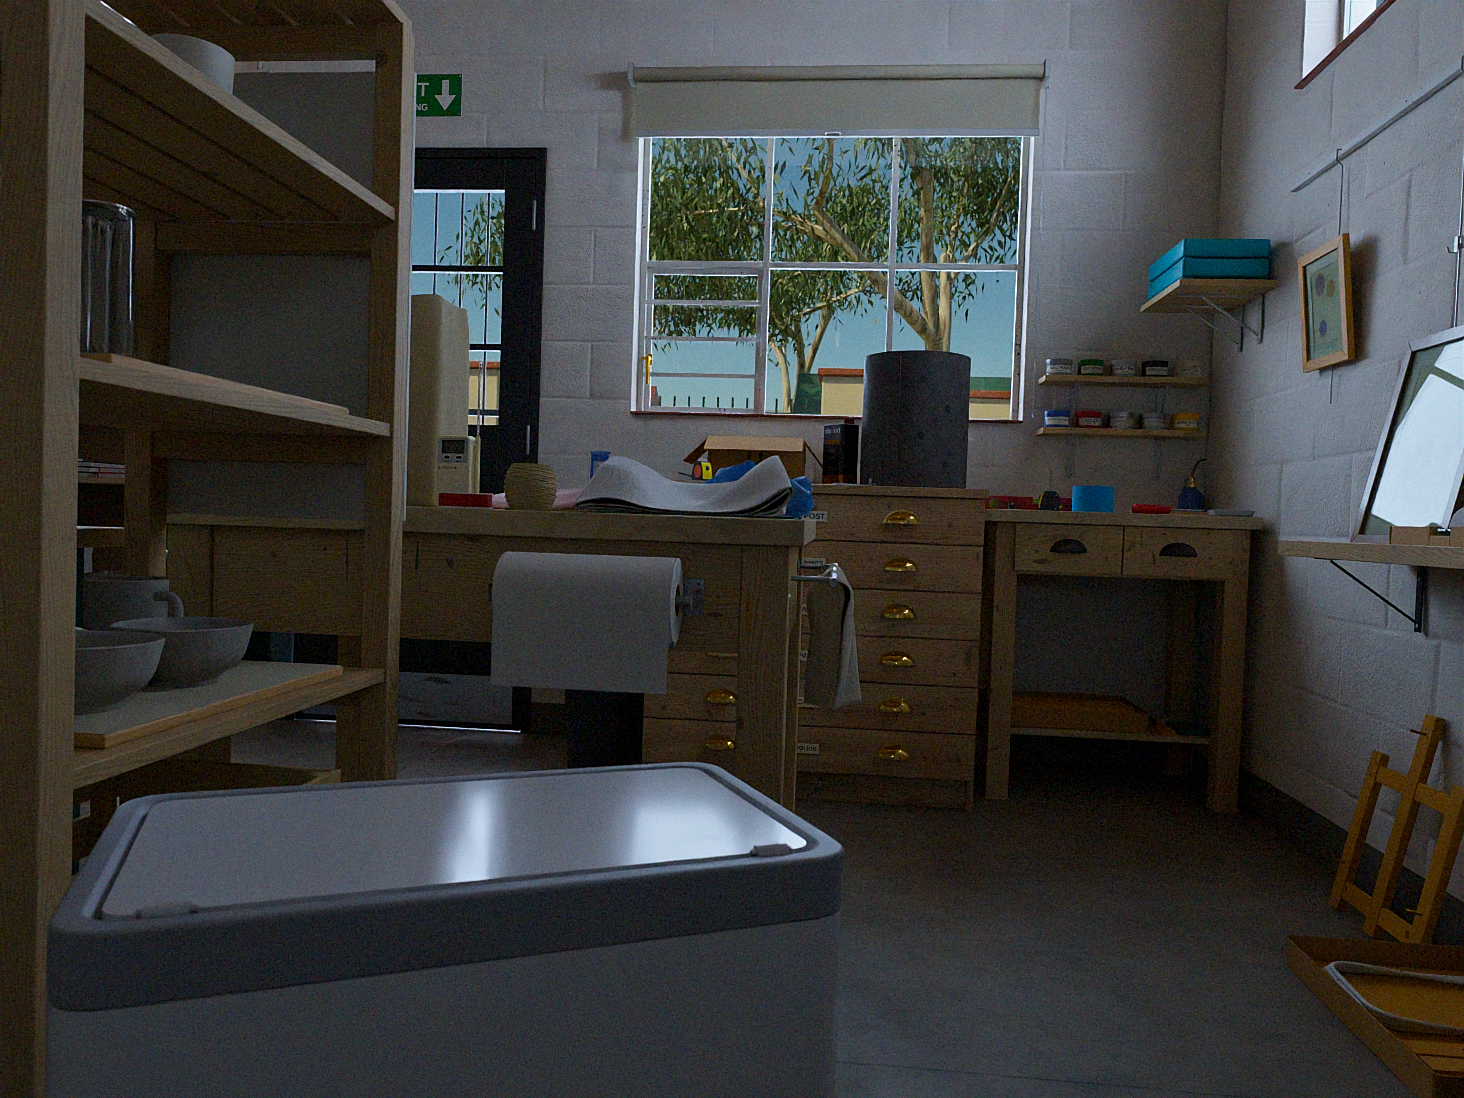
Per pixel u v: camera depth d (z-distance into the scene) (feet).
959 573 9.495
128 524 4.317
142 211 4.143
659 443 12.074
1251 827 9.407
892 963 6.245
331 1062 1.699
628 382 12.098
